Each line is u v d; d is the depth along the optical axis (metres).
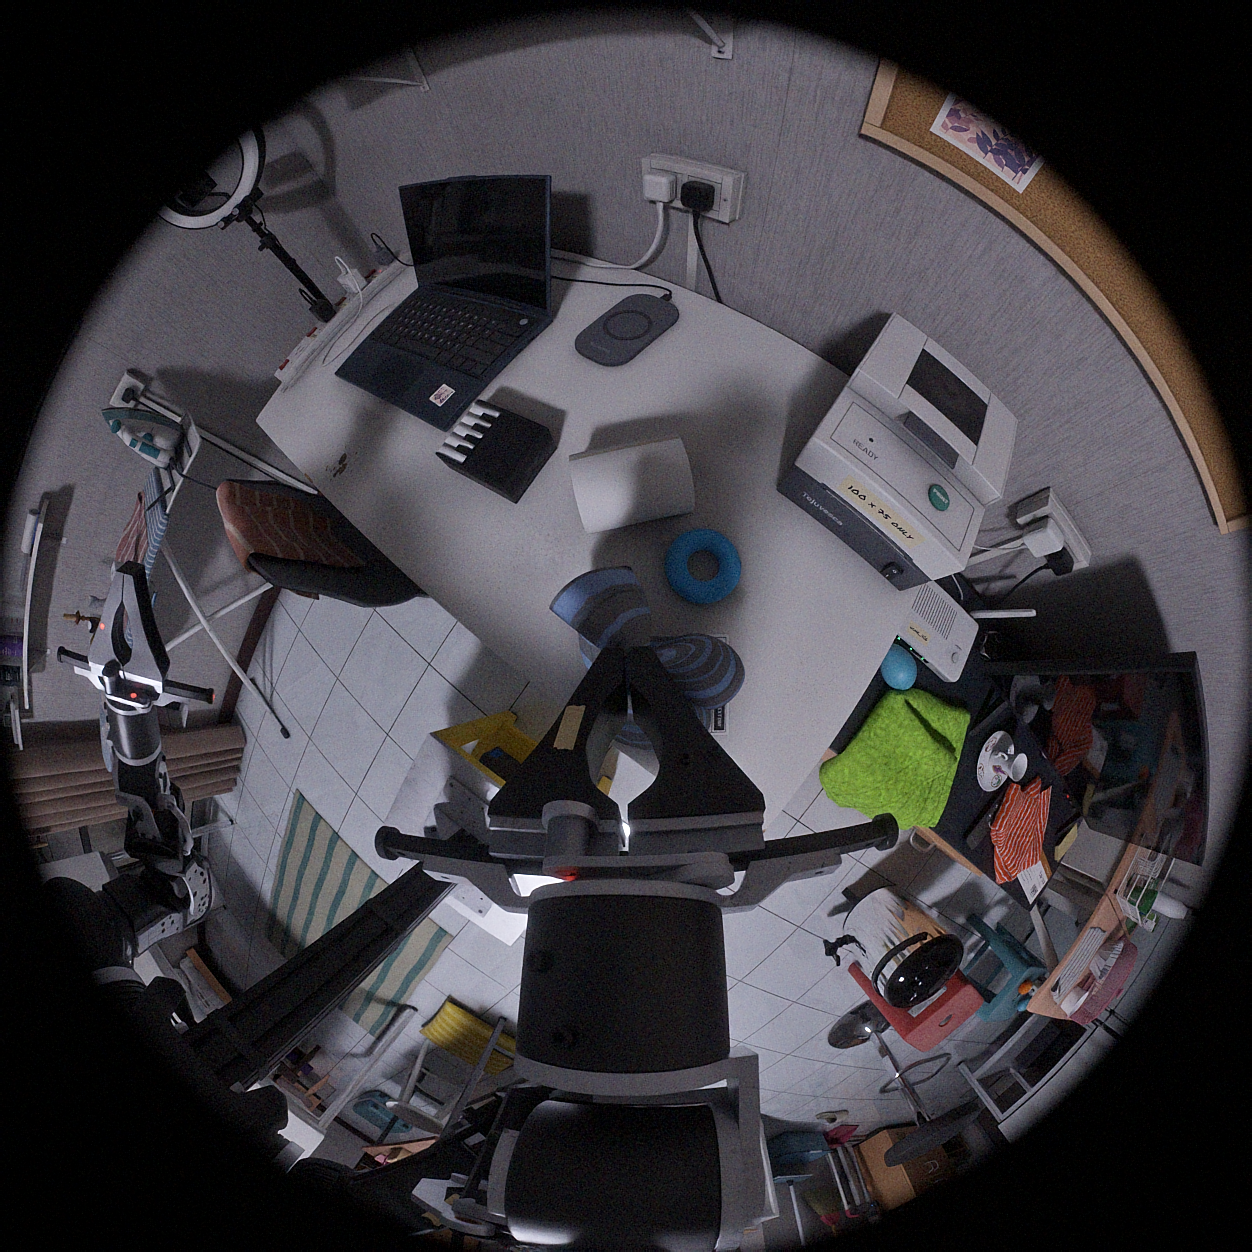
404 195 0.265
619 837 0.120
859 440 0.283
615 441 0.422
